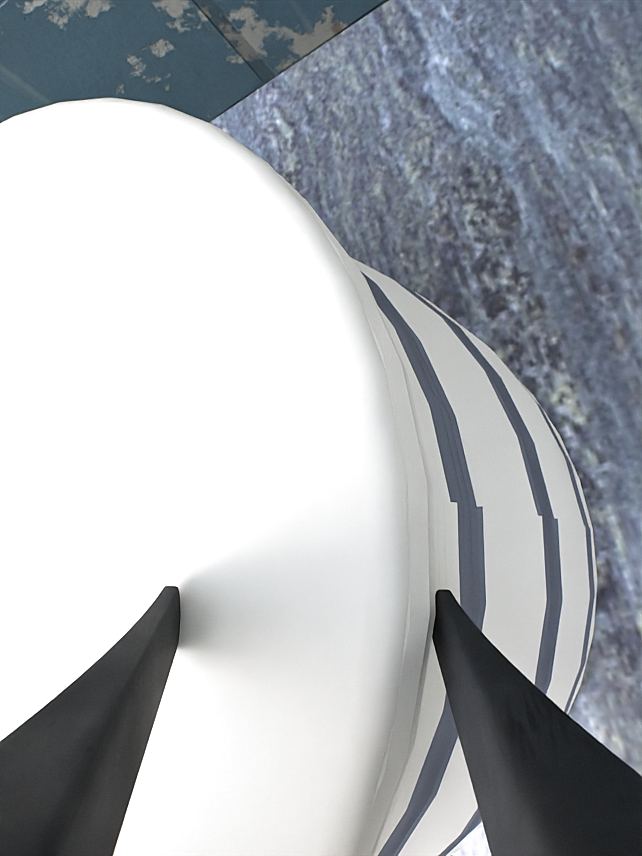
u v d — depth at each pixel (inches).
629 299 13.63
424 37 17.35
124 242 7.48
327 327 5.86
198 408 6.51
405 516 5.43
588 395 13.67
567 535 10.73
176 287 6.93
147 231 7.30
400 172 16.93
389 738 5.18
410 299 10.48
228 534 6.03
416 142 16.86
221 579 5.98
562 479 11.44
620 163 14.23
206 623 5.98
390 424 5.58
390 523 5.32
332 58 18.76
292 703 5.36
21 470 8.04
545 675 9.80
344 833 5.02
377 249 16.84
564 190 14.73
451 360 9.38
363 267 10.21
